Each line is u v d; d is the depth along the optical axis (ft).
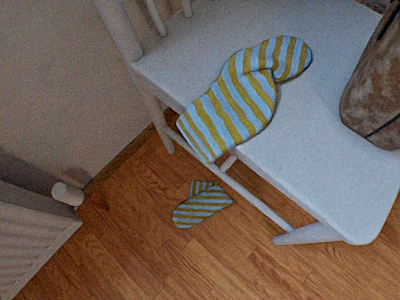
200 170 2.452
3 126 1.191
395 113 0.659
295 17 1.216
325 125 0.949
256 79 0.981
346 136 0.928
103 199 2.353
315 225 1.119
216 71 1.068
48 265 2.087
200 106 0.956
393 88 0.600
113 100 1.847
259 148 0.917
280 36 1.116
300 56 1.063
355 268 2.022
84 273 2.067
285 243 1.731
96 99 1.693
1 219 1.095
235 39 1.148
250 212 2.274
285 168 0.883
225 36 1.158
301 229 1.339
